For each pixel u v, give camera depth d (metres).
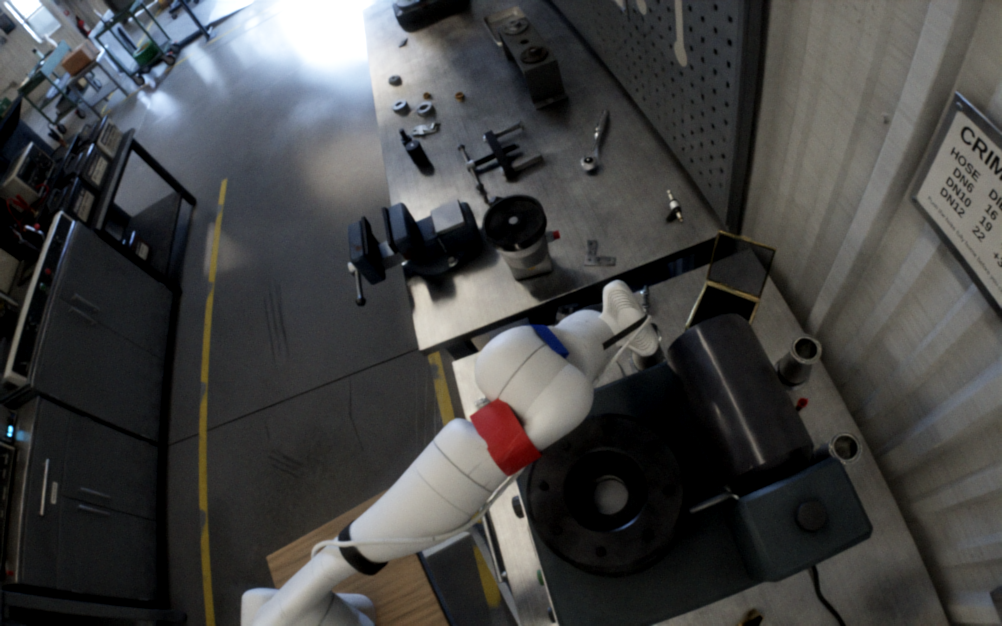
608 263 0.993
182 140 3.753
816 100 0.586
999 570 0.457
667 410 0.703
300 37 4.030
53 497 1.480
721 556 0.592
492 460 0.407
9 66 6.558
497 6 1.611
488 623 1.531
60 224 1.926
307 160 2.996
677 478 0.549
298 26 4.187
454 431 0.421
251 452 2.087
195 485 2.084
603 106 1.219
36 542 1.330
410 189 1.252
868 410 0.723
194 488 2.078
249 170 3.155
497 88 1.365
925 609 0.565
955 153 0.368
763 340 0.840
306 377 2.197
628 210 1.046
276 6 4.707
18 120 2.234
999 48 0.287
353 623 0.405
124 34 5.457
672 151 1.093
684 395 0.632
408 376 2.060
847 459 0.677
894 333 0.604
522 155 1.205
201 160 3.456
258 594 0.699
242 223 2.886
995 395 0.409
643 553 0.520
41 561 1.317
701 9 0.658
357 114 3.089
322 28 3.984
